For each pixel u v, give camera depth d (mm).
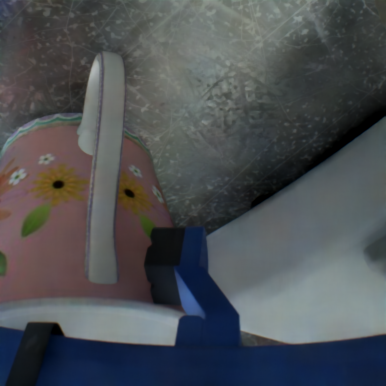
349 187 198
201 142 217
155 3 178
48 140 180
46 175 161
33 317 119
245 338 348
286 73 204
